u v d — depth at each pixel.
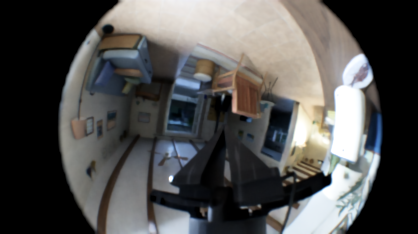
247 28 0.699
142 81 2.060
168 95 3.765
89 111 0.626
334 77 0.099
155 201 0.079
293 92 2.031
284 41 0.694
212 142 0.091
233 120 5.263
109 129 1.498
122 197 0.821
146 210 0.884
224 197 0.052
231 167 0.058
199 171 0.062
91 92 0.576
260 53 1.110
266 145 7.077
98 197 0.412
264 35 0.731
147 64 1.468
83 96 0.374
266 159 3.388
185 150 3.662
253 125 4.120
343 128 0.106
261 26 0.608
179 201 0.061
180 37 0.964
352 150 0.072
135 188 1.178
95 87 0.583
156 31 0.734
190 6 0.421
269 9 0.344
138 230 0.481
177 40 1.032
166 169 2.159
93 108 0.743
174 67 2.107
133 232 0.399
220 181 0.088
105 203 0.423
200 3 0.392
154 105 3.450
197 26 0.755
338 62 0.057
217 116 5.127
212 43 1.106
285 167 2.816
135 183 1.289
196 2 0.373
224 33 0.861
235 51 1.225
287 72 1.326
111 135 1.646
